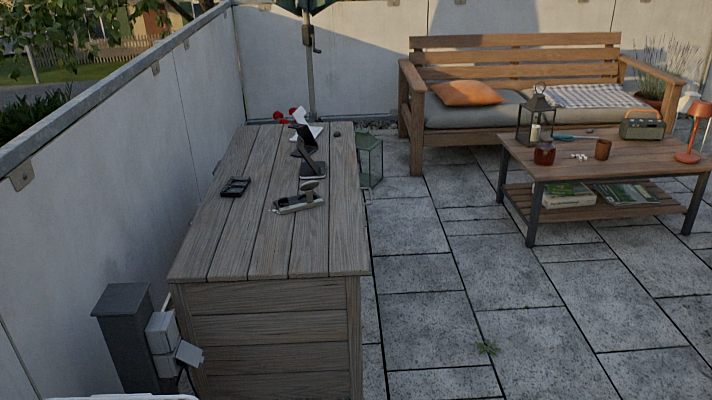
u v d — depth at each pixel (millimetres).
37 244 1199
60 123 1319
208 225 1629
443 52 3542
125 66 1802
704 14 3774
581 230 2611
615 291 2167
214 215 1685
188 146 2477
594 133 2717
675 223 2643
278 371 1591
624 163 2370
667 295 2128
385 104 4034
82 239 1418
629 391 1692
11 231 1102
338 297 1456
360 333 1521
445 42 3522
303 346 1543
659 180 3093
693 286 2174
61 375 1269
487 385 1744
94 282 1475
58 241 1293
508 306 2108
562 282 2236
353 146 2184
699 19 3791
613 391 1696
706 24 3811
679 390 1683
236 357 1555
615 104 3172
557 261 2380
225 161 2081
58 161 1309
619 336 1927
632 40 3856
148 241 1912
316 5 2870
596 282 2227
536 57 3573
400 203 2926
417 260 2423
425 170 3309
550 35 3529
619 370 1777
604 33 3536
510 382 1752
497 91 3504
